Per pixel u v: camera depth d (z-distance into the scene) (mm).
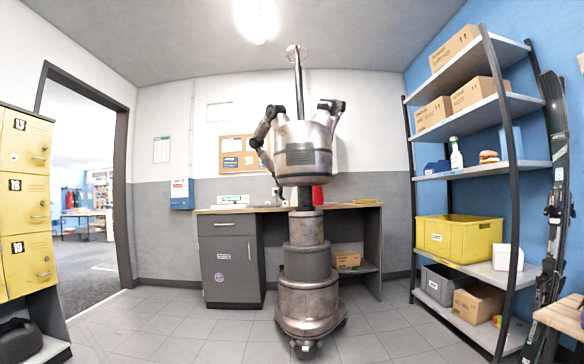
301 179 1244
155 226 2313
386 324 1462
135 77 2101
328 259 1317
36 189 840
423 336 1231
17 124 703
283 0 1351
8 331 624
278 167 1299
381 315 1604
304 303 1210
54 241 4561
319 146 1239
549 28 654
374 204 1822
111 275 2516
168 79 2287
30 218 795
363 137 2355
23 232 746
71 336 1104
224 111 2345
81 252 3635
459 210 1651
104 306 1650
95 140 3980
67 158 5024
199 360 1128
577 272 648
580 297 560
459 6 1222
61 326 909
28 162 787
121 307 1687
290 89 2358
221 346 1293
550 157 791
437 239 1415
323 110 1384
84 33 1252
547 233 845
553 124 713
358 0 1336
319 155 1237
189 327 1503
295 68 1394
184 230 2316
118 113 2171
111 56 1644
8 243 656
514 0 792
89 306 1595
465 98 1097
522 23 799
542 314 566
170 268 2305
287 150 1242
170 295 2080
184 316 1669
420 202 2291
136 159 2326
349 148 2351
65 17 1028
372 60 2158
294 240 1335
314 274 1257
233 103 2343
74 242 4625
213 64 2134
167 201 2320
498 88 780
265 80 2358
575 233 679
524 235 1005
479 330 973
